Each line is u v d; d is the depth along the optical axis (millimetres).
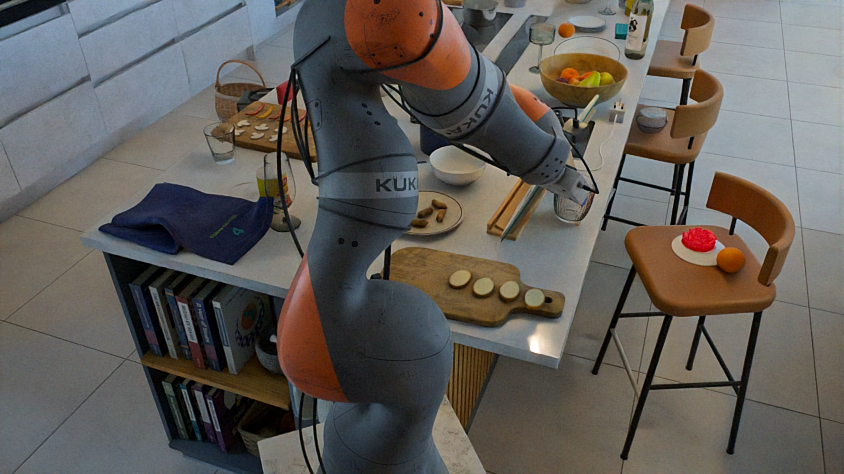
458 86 960
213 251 1614
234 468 2071
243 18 4723
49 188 3569
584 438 2313
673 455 2257
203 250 1617
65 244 3201
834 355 2613
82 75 3542
